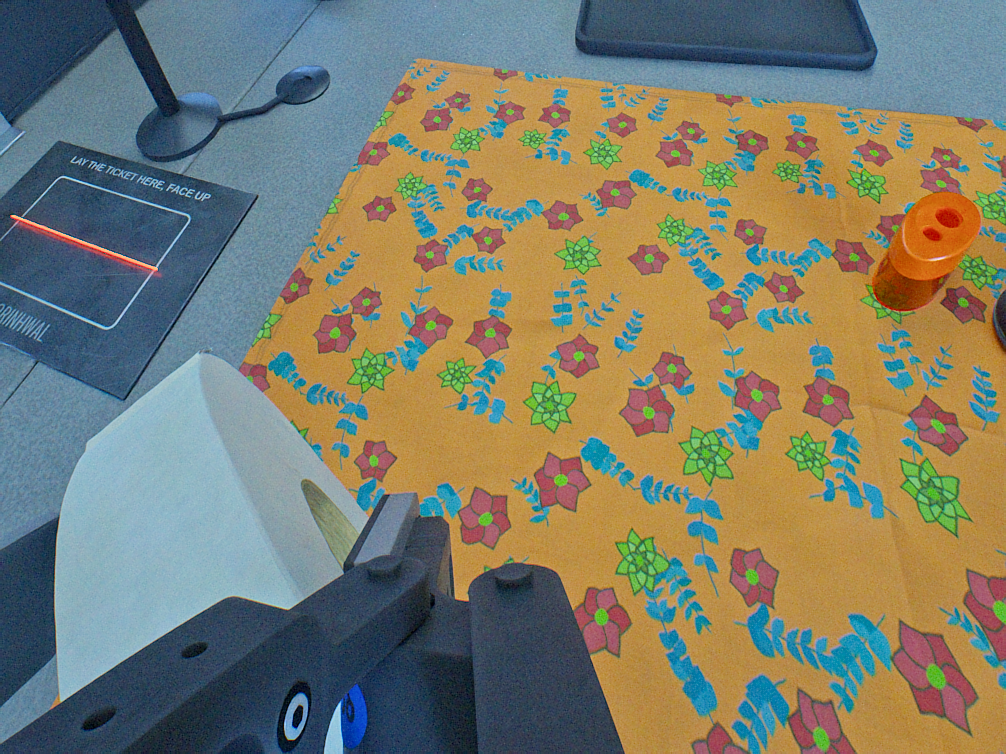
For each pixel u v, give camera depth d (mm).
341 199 385
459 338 301
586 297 312
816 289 296
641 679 190
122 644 85
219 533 94
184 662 52
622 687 189
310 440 266
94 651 85
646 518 227
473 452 256
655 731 181
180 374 143
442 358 293
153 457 110
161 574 91
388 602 69
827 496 224
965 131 363
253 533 94
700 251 325
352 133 433
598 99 431
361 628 64
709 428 251
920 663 186
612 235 341
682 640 196
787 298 295
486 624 62
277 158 420
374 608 67
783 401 255
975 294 280
